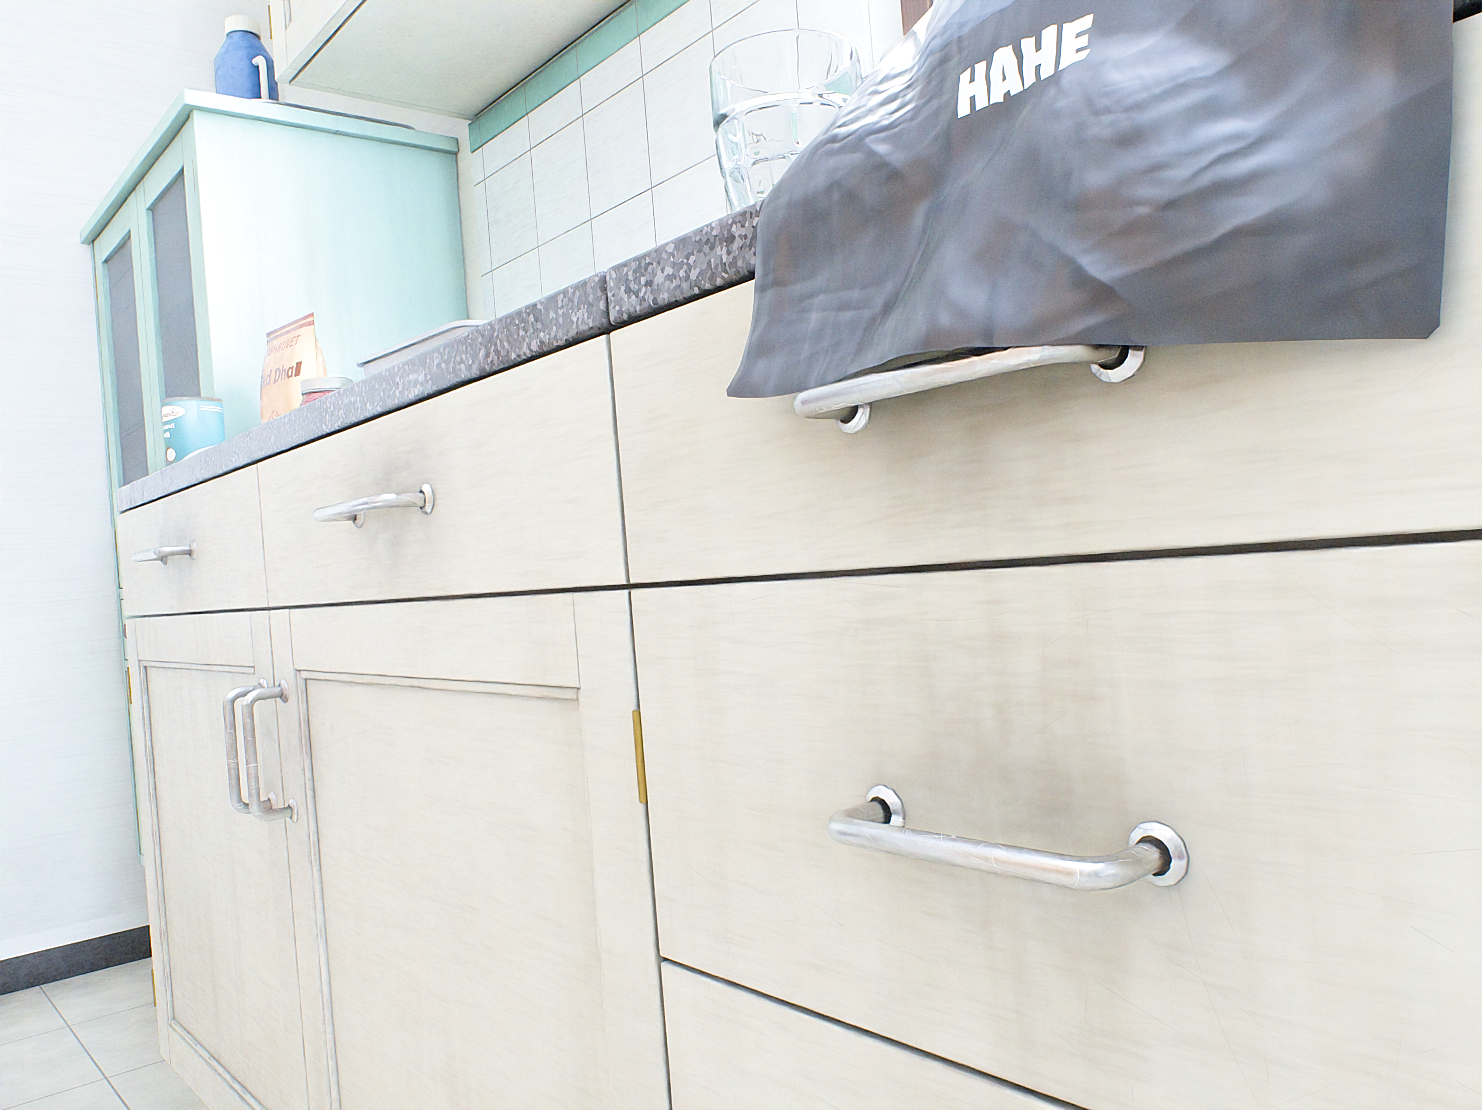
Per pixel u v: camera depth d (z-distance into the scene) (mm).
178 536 1308
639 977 633
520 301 1814
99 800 2267
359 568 904
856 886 499
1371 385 327
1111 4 379
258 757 1156
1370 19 314
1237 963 367
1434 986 323
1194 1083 381
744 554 543
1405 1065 330
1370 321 314
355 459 898
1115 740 397
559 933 714
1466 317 307
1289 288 323
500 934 775
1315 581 342
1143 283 347
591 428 638
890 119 462
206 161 1703
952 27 440
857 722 492
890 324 423
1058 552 410
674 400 578
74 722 2247
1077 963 414
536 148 1751
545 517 681
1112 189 356
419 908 874
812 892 521
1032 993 430
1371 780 333
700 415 563
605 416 627
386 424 849
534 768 726
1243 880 364
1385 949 333
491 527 734
